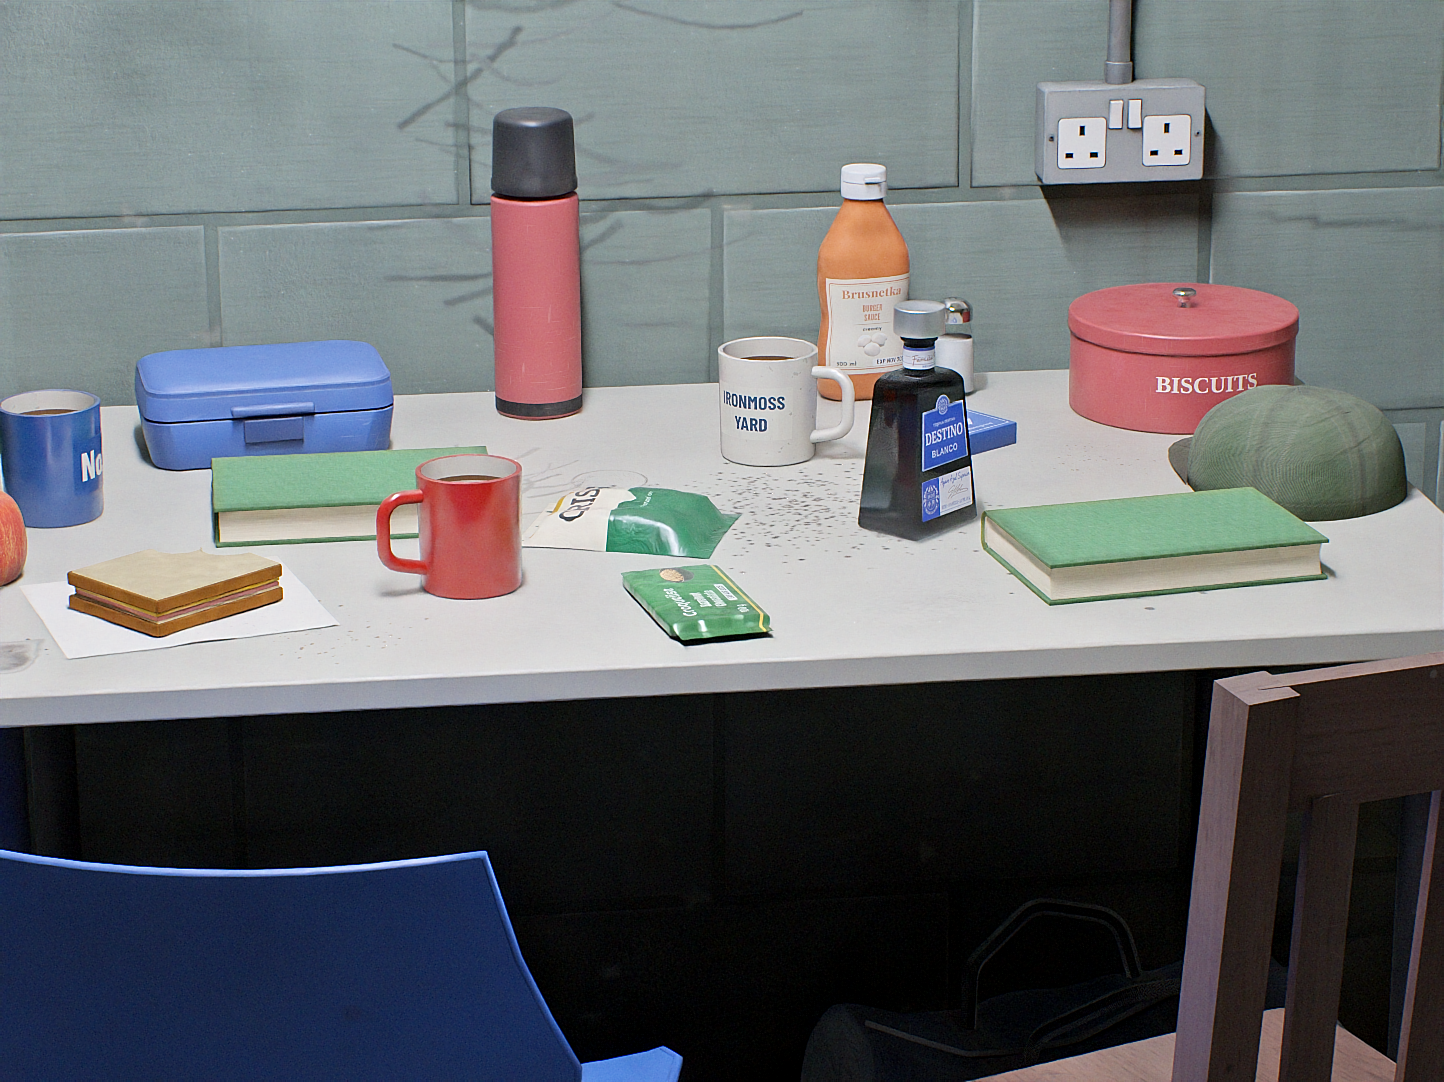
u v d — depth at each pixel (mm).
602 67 3306
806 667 2663
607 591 2806
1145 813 3587
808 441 3131
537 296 3228
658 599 2749
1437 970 2181
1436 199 3438
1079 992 3381
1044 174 3335
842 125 3348
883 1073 3175
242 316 3332
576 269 3246
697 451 3167
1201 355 3179
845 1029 3281
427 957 2152
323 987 2155
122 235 3298
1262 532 2828
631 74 3311
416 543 2924
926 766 3544
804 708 3511
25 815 2689
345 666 2648
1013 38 3344
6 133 3259
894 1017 3314
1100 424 3239
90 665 2654
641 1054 2660
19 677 2631
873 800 3547
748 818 3537
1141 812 3586
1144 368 3195
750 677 2660
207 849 3479
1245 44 3372
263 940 2139
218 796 3465
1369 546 2900
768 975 3588
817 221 3372
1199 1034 2127
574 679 2644
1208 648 2696
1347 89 3397
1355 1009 3678
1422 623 2722
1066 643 2685
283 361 3169
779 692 3503
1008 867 3586
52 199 3281
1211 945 2103
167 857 3477
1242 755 2047
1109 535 2824
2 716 2600
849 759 3532
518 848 3517
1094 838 3588
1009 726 3542
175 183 3290
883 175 3271
